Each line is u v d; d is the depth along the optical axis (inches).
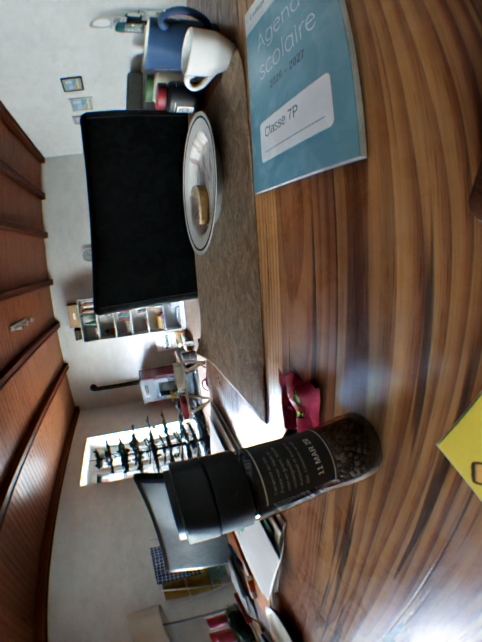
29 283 149.29
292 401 9.74
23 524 81.86
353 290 6.90
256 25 8.00
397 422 5.96
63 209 184.81
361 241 6.37
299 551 11.63
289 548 12.74
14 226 122.11
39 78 82.22
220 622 29.88
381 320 6.16
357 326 6.94
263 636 20.41
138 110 19.42
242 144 11.35
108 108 125.29
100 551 95.07
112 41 73.48
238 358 15.78
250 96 9.63
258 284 11.99
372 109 5.11
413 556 5.33
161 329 222.51
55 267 190.98
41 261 175.53
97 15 57.25
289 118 7.64
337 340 7.77
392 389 6.05
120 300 23.34
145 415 209.55
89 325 201.45
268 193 10.12
